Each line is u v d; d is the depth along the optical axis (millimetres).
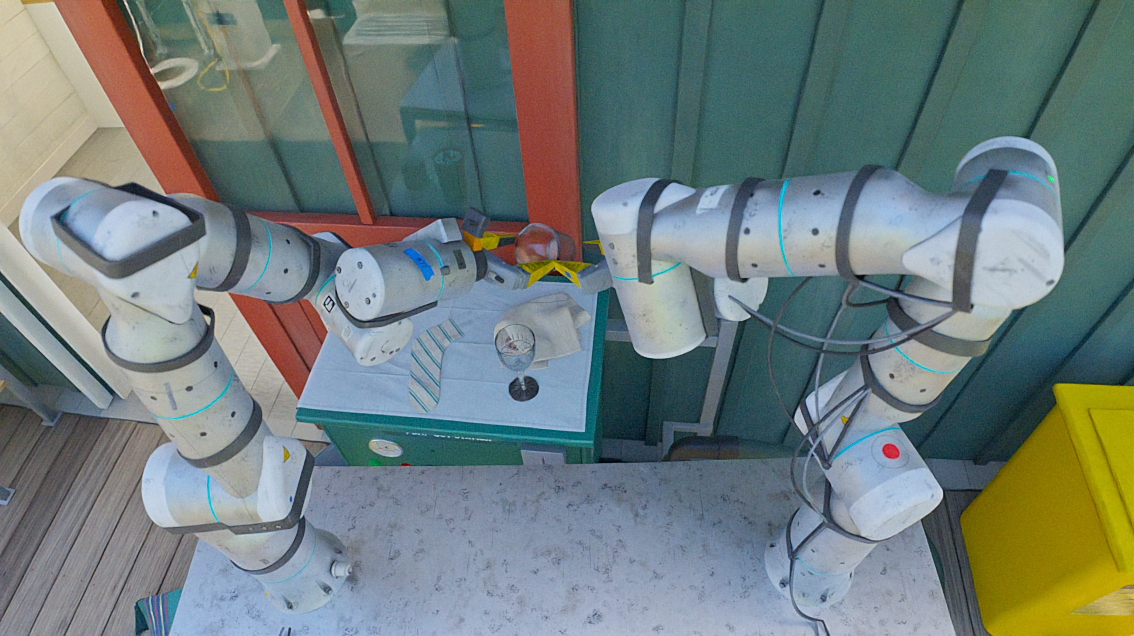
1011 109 1268
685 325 798
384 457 1514
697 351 1997
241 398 753
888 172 605
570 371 1404
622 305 816
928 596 1091
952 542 2167
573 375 1397
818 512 869
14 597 2073
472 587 1127
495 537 1186
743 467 1265
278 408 2586
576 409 1343
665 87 1323
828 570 994
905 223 577
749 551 1157
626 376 2138
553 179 1440
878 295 1729
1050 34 1138
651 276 756
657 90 1330
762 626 1073
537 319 1468
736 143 1409
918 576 1115
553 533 1189
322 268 908
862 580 1115
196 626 1080
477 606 1106
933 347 686
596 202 769
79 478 2382
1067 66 1163
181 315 636
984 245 534
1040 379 1943
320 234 978
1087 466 1510
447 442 1420
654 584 1125
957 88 1249
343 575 1110
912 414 777
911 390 743
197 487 808
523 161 1409
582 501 1228
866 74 1251
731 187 699
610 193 780
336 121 1377
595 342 1454
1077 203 1424
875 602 1090
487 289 1561
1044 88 1222
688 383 2135
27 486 2356
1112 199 1380
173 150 1470
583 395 1365
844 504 845
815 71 1240
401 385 1390
